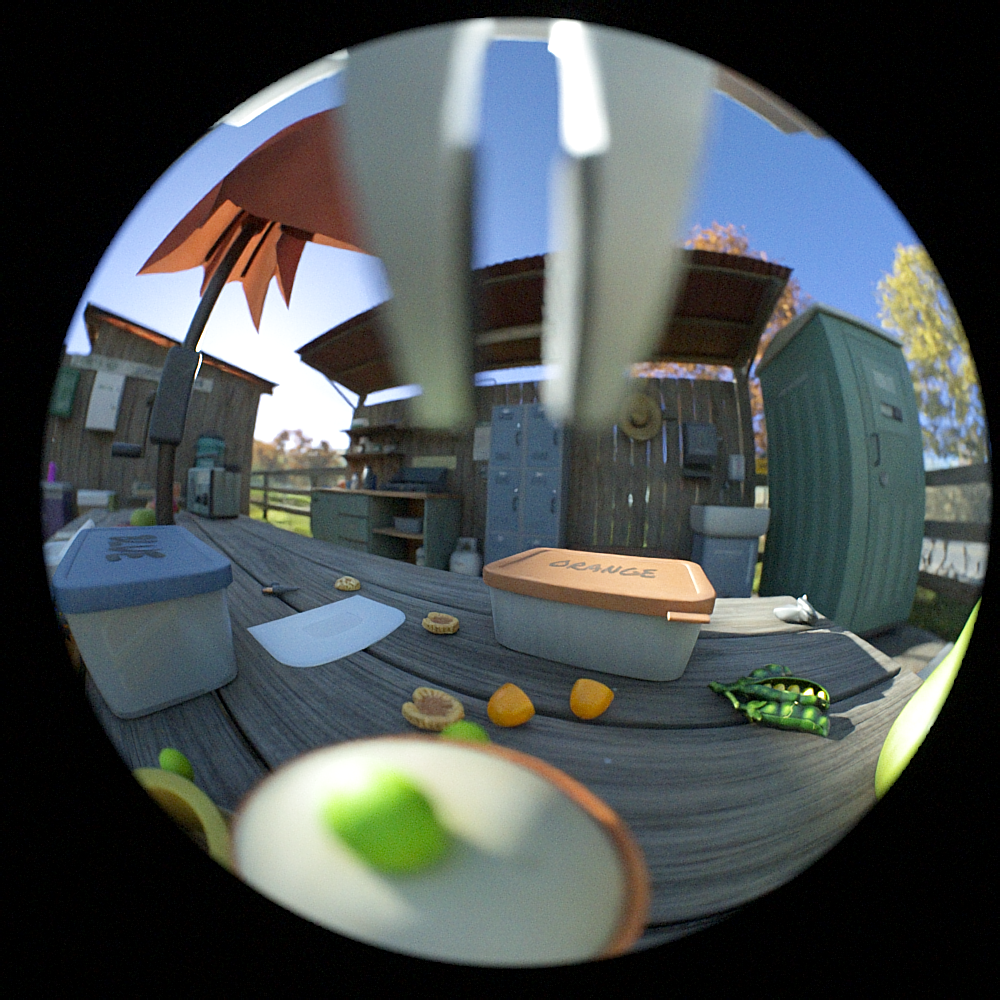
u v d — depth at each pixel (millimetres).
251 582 247
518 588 196
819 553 1072
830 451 992
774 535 1684
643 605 155
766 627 199
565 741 109
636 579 196
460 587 366
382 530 2505
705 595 146
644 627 158
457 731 59
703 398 2102
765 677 114
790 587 1347
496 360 2855
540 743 109
